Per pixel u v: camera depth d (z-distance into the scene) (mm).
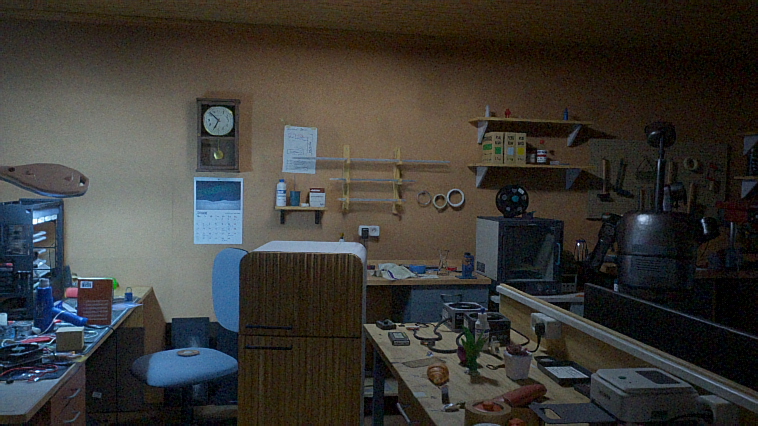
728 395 1355
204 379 3155
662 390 1408
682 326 1834
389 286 4297
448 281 3765
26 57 3809
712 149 4667
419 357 2107
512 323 2543
